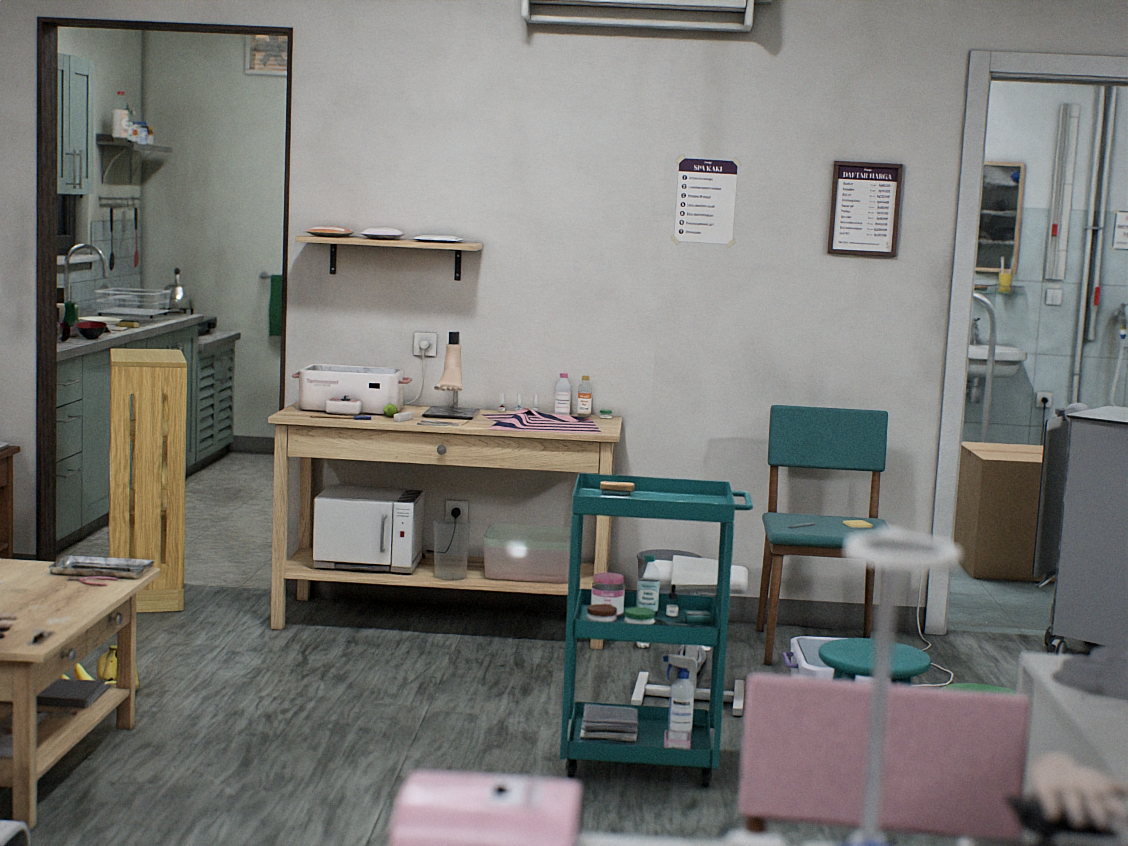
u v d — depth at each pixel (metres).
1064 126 8.797
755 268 5.883
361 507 5.665
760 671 5.437
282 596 5.648
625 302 5.926
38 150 5.967
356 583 6.127
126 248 8.917
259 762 4.364
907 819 2.431
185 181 9.120
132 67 8.876
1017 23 5.715
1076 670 2.783
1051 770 1.890
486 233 5.921
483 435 5.535
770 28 5.766
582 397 5.896
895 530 1.893
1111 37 5.704
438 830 1.804
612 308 5.932
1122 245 8.875
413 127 5.884
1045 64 5.717
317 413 5.691
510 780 1.915
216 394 8.823
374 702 4.918
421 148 5.892
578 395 5.908
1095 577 5.633
